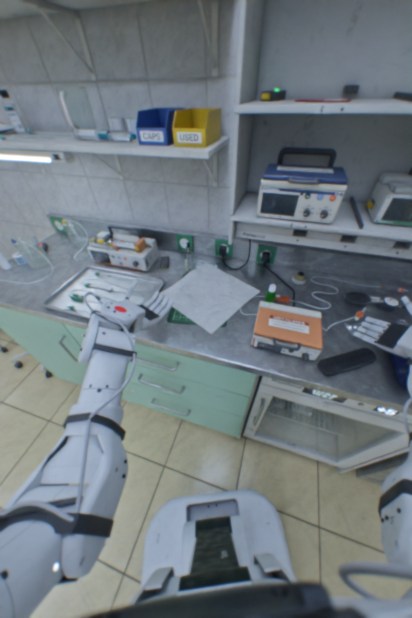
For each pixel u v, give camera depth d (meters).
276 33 0.551
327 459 1.105
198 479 1.194
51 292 0.908
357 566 0.133
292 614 0.076
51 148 0.715
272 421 1.257
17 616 0.199
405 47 0.510
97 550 0.287
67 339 0.947
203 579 0.349
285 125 0.666
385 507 0.337
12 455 1.286
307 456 1.153
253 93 0.604
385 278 0.901
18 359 1.744
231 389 0.808
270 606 0.081
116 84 0.742
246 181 0.780
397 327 0.591
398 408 0.575
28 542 0.235
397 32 0.499
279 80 0.605
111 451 0.352
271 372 0.639
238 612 0.080
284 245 0.941
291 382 0.642
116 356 0.440
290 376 0.628
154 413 1.436
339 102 0.495
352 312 0.798
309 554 0.994
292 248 0.929
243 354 0.683
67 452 0.347
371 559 0.980
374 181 0.697
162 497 1.142
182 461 1.249
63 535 0.259
